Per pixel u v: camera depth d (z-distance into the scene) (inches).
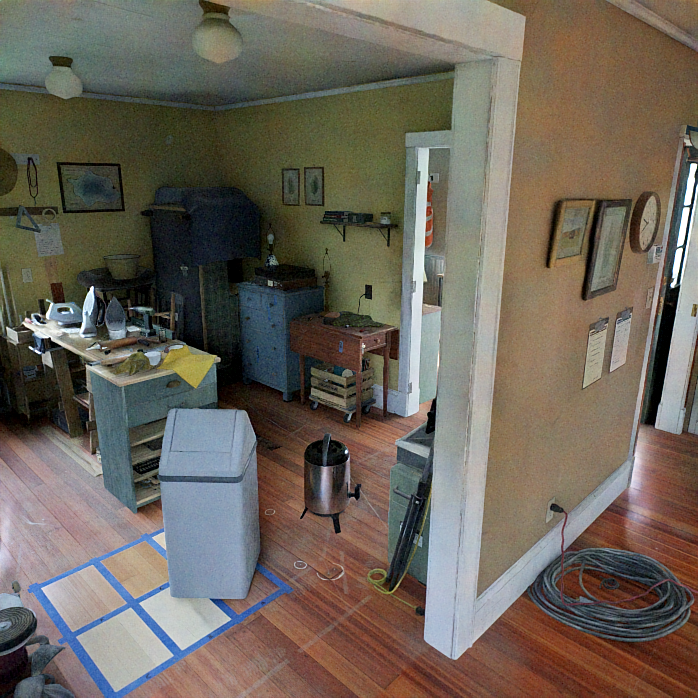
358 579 105.91
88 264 195.56
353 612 97.87
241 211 192.59
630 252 109.71
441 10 55.53
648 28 94.33
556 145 79.78
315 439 162.60
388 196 166.87
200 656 88.72
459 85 68.32
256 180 208.60
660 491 136.62
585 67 81.27
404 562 101.56
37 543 115.82
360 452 155.04
